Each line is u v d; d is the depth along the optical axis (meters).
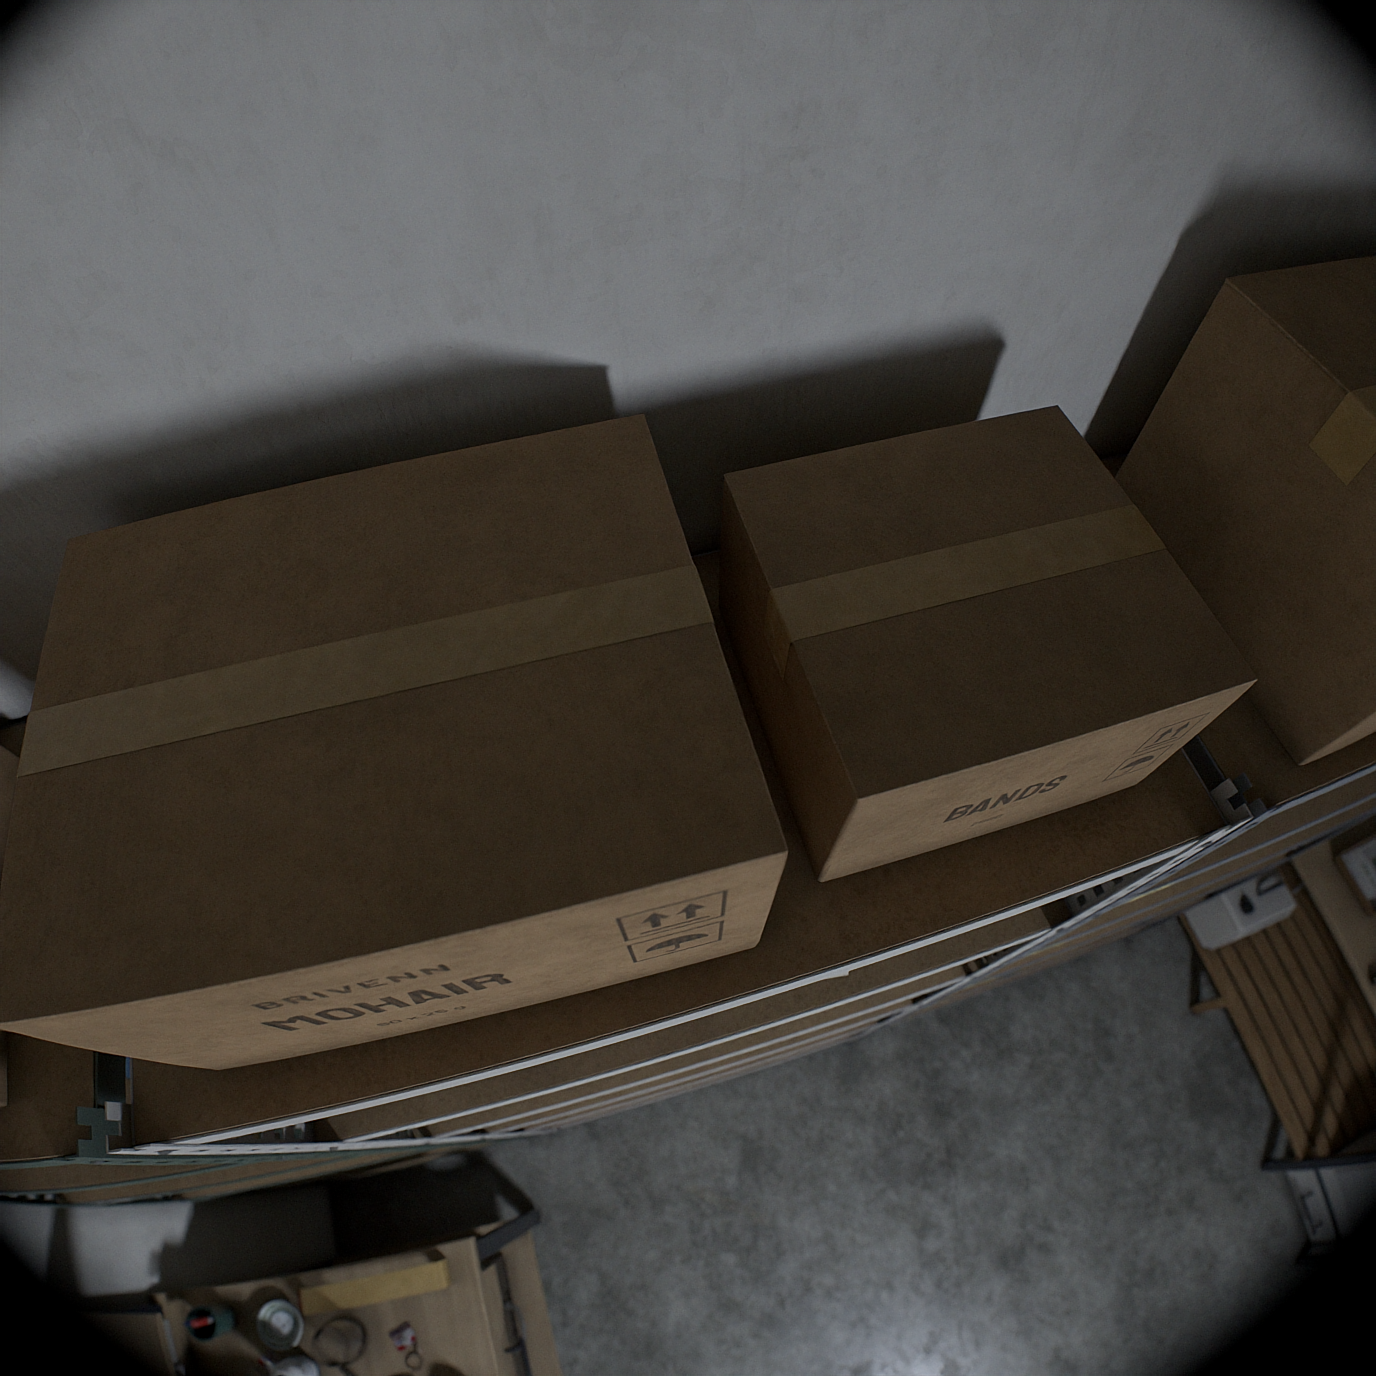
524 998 0.587
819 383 0.713
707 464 0.761
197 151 0.418
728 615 0.773
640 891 0.414
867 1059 2.345
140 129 0.397
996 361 0.750
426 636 0.502
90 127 0.386
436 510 0.561
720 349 0.651
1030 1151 2.178
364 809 0.441
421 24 0.401
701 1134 2.248
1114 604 0.573
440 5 0.395
